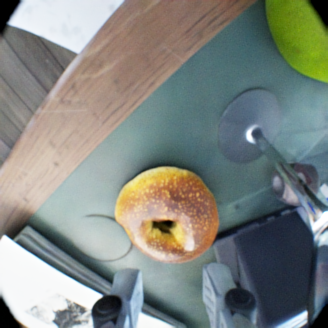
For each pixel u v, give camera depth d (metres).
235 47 0.115
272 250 0.174
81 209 0.175
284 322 0.130
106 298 0.067
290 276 0.151
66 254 0.210
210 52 0.116
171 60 0.117
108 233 0.196
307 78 0.127
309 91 0.133
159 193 0.141
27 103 0.823
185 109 0.134
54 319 0.284
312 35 0.062
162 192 0.141
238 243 0.194
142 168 0.157
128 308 0.068
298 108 0.140
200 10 0.104
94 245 0.205
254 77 0.126
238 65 0.121
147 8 0.101
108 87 0.122
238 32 0.110
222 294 0.068
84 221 0.184
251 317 0.057
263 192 0.185
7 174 0.149
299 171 0.155
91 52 0.110
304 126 0.149
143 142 0.145
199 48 0.115
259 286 0.157
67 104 0.125
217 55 0.117
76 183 0.159
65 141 0.139
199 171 0.164
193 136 0.146
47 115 0.127
